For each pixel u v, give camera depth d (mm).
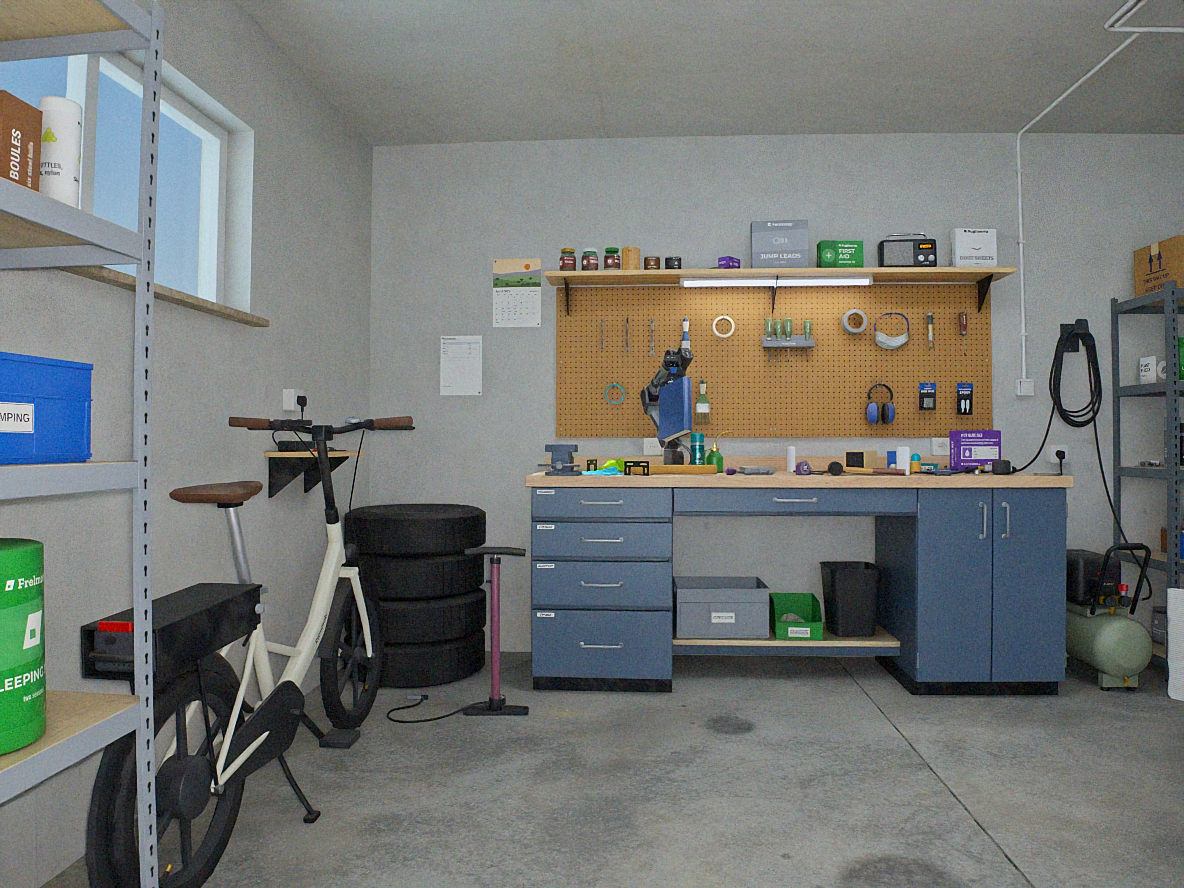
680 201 3809
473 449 3863
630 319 3793
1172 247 3283
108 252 1360
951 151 3719
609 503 3127
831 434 3716
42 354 1748
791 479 3101
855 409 3710
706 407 3699
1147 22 2654
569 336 3813
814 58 3007
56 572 1789
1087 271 3663
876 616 3383
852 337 3716
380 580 3229
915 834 1990
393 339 3901
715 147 3801
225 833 1823
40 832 1709
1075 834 1957
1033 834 1967
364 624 2685
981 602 3055
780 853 1911
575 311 3813
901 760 2474
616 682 3212
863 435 3705
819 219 3760
